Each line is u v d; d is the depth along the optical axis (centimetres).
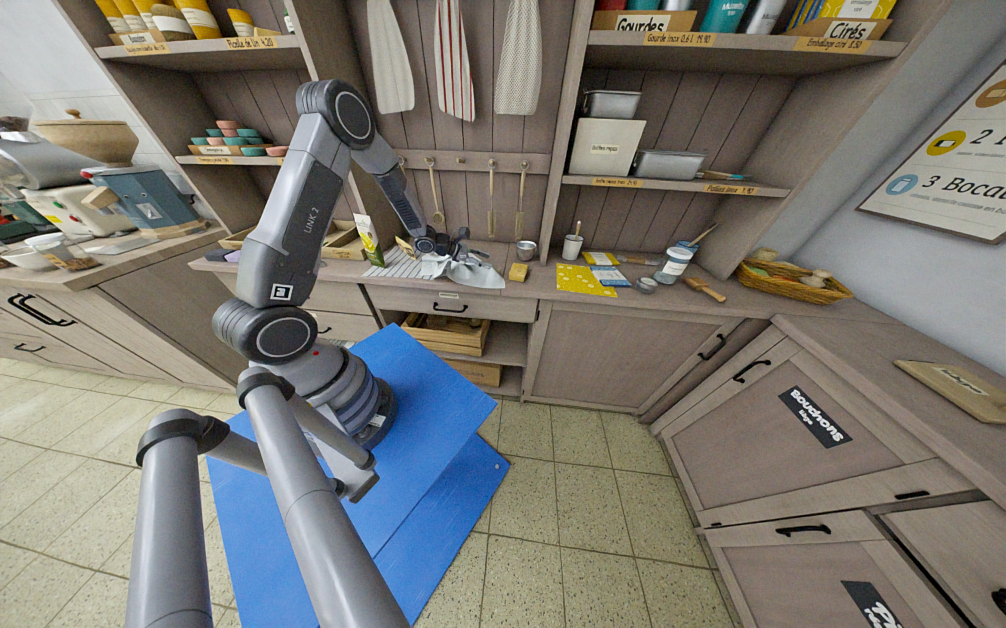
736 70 57.6
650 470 105.9
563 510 93.5
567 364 98.7
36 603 67.7
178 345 90.6
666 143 72.0
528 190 86.1
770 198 64.7
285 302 31.2
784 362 64.0
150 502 9.1
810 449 56.7
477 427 54.5
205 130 78.2
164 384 132.2
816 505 54.0
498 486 99.3
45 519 83.4
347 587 6.8
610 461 108.4
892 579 41.9
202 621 6.8
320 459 48.0
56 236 64.0
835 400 52.6
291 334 31.9
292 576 35.0
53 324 83.1
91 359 111.1
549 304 76.3
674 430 103.0
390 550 81.8
